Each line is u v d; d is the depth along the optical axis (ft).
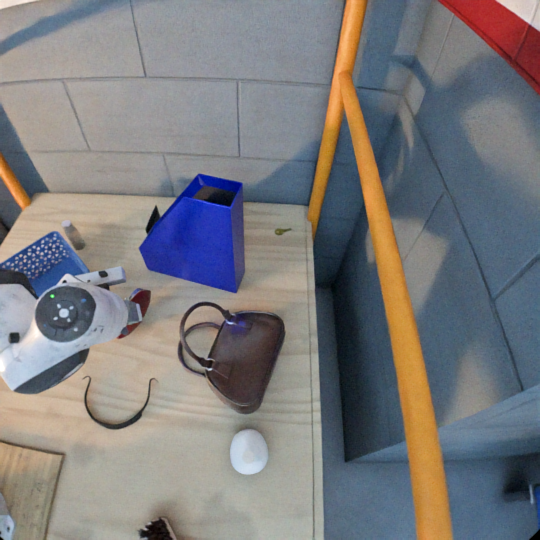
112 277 1.896
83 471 1.984
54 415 2.182
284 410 2.293
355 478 3.414
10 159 3.199
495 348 1.339
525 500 2.977
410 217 2.318
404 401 0.939
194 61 2.421
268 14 2.140
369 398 2.923
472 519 3.121
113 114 2.795
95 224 3.272
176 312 2.722
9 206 3.774
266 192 3.455
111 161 3.211
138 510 1.876
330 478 3.412
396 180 2.613
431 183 2.024
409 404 0.919
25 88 2.578
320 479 2.044
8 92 2.599
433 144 2.008
